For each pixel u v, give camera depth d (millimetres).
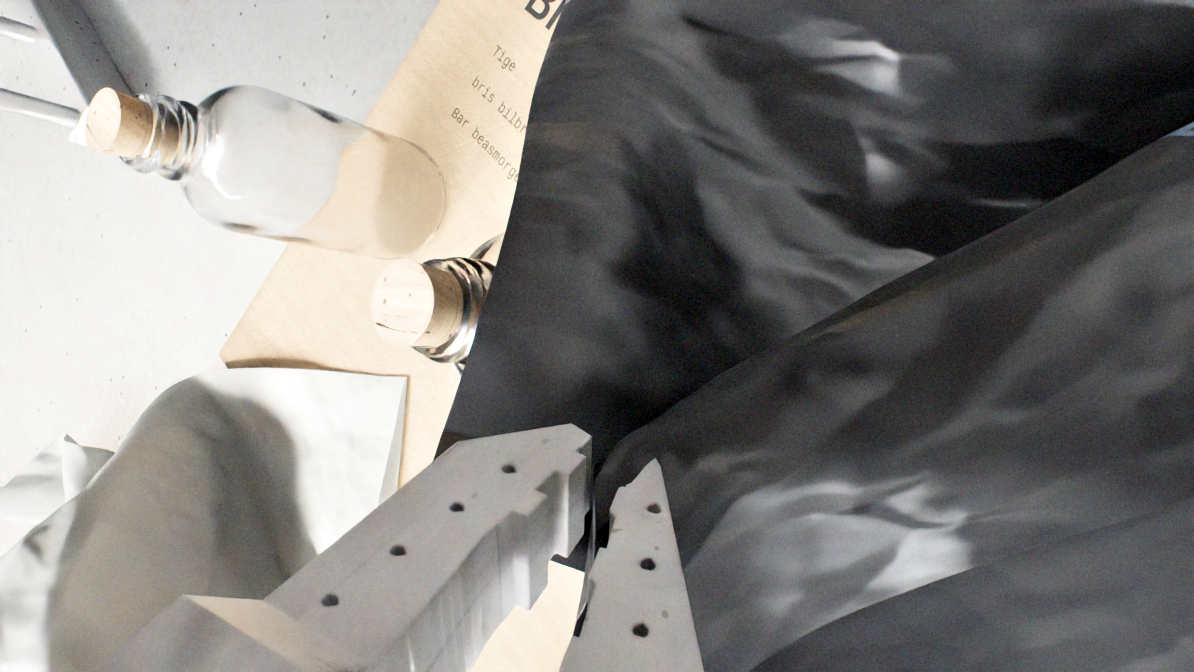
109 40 410
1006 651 151
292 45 342
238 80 358
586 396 151
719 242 190
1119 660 146
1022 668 151
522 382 149
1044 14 180
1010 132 188
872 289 194
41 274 426
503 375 149
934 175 194
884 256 195
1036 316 129
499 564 116
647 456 126
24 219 438
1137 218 133
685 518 132
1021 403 129
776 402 129
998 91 186
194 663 82
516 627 260
